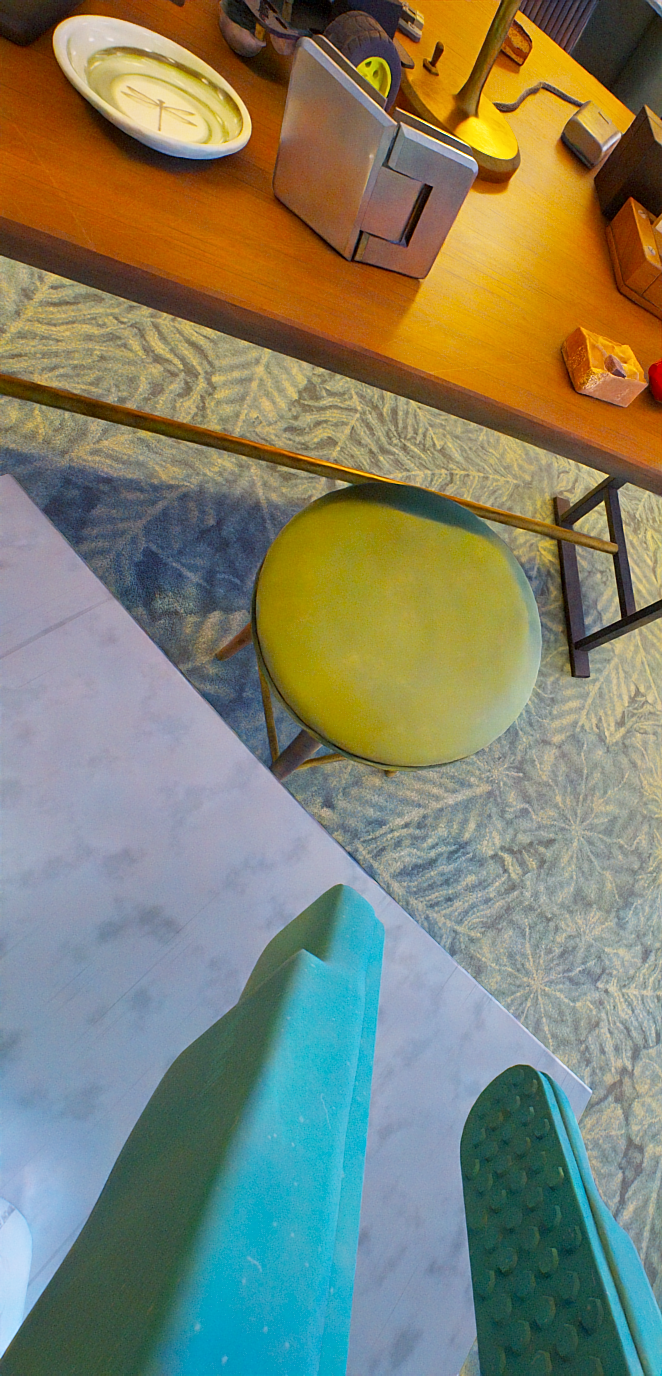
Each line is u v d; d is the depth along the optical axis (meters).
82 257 0.239
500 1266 0.064
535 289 0.445
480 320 0.387
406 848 1.106
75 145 0.244
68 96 0.250
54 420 0.952
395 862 1.083
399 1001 0.309
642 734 1.617
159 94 0.273
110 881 0.249
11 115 0.230
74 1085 0.218
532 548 1.591
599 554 1.760
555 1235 0.064
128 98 0.261
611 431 0.440
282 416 1.244
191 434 0.863
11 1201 0.195
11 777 0.239
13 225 0.221
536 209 0.495
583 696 1.526
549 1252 0.062
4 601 0.257
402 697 0.511
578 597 1.607
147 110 0.265
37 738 0.249
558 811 1.356
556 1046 1.150
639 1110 1.214
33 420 0.931
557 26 1.428
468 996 0.333
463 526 0.620
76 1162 0.210
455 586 0.584
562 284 0.474
